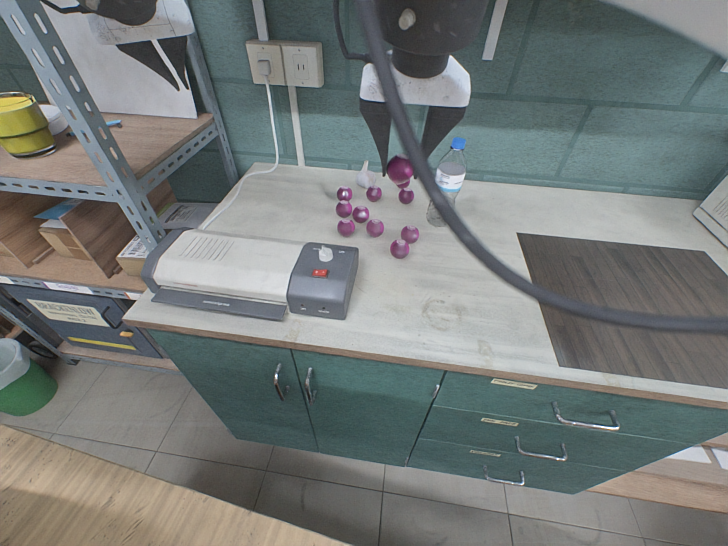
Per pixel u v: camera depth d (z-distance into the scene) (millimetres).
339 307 527
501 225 772
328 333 542
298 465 1085
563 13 654
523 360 512
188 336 603
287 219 774
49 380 1221
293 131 912
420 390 622
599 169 864
